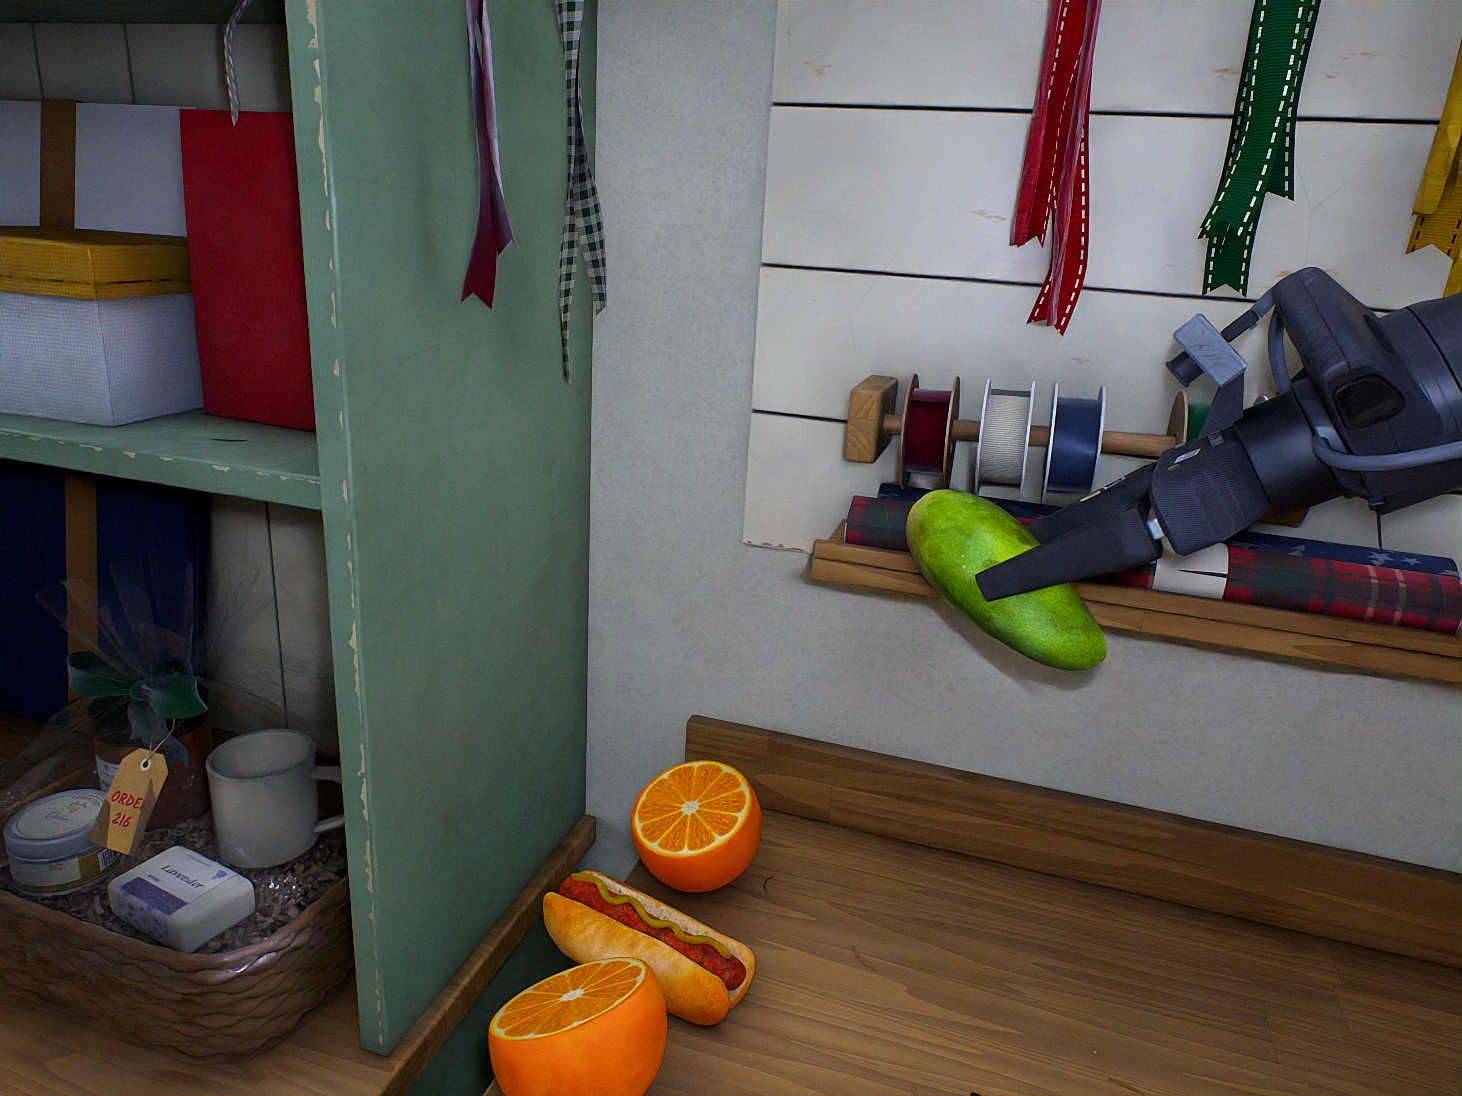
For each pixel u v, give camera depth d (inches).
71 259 23.37
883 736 32.28
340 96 18.90
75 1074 24.71
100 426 24.61
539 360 28.11
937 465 25.52
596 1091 19.83
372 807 23.42
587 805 36.81
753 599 32.33
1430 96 22.60
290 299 24.44
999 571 20.08
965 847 31.58
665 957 24.19
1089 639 20.09
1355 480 17.96
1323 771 28.33
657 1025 20.96
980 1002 25.69
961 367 27.46
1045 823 30.51
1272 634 23.03
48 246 23.44
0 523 39.53
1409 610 22.28
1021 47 24.83
